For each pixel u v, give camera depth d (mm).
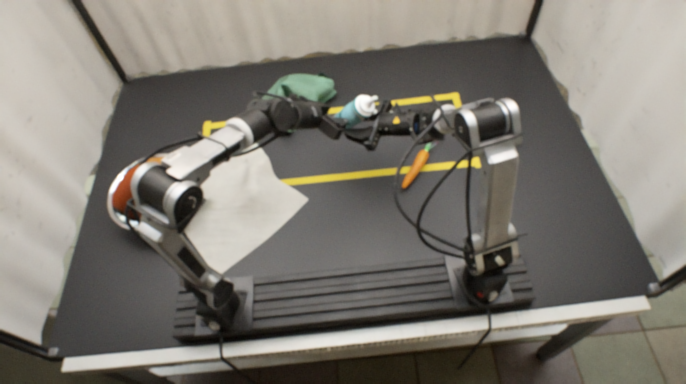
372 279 980
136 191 636
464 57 1440
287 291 978
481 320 954
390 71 1424
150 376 1350
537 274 1002
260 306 962
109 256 1104
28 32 1053
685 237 907
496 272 870
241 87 1429
